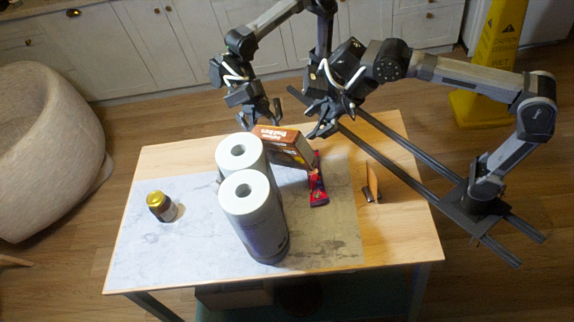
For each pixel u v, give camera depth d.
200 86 2.951
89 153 2.259
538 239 0.959
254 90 1.035
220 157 0.959
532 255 1.802
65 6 2.303
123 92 2.884
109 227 2.322
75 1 2.281
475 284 1.765
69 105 2.164
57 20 2.421
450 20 2.521
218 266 1.080
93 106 3.071
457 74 0.712
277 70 2.775
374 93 2.649
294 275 1.034
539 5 2.335
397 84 2.666
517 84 0.691
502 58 1.999
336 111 0.863
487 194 0.912
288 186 1.210
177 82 2.830
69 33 2.495
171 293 1.991
